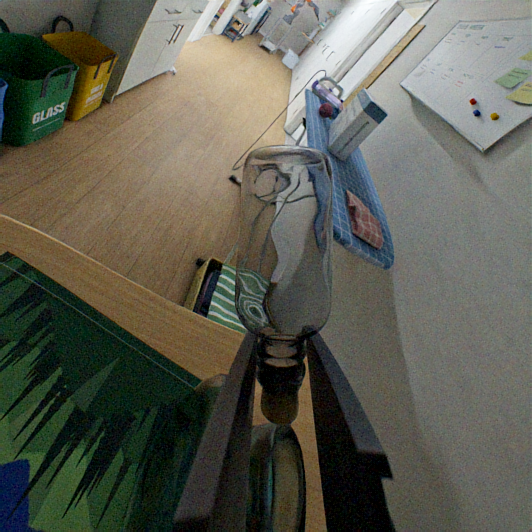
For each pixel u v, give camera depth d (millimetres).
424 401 470
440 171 791
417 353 519
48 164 1014
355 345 653
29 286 194
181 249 1186
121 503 164
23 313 183
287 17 5672
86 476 162
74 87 1138
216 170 1807
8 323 178
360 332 668
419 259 665
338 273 917
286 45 7766
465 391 436
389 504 455
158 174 1431
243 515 57
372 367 578
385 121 1298
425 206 764
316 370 69
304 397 267
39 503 152
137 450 176
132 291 240
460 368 454
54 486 156
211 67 3116
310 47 6165
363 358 610
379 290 713
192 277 1112
